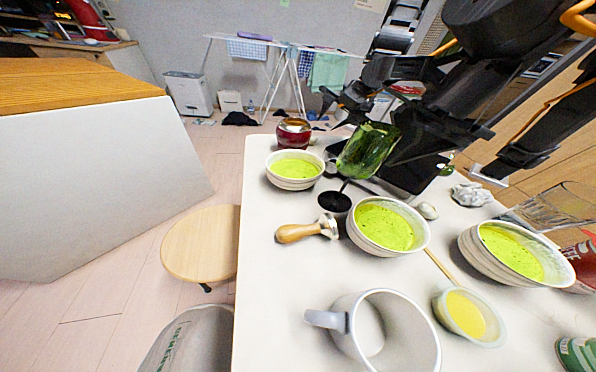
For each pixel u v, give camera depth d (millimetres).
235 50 1436
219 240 537
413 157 232
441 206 420
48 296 693
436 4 1748
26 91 484
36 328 624
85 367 572
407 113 250
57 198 572
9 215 512
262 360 194
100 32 1334
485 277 298
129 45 1512
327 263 283
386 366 173
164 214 960
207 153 1522
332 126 2275
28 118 434
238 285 245
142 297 726
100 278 757
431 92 202
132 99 573
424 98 210
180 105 1865
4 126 416
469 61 179
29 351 583
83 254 752
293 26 1719
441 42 1981
